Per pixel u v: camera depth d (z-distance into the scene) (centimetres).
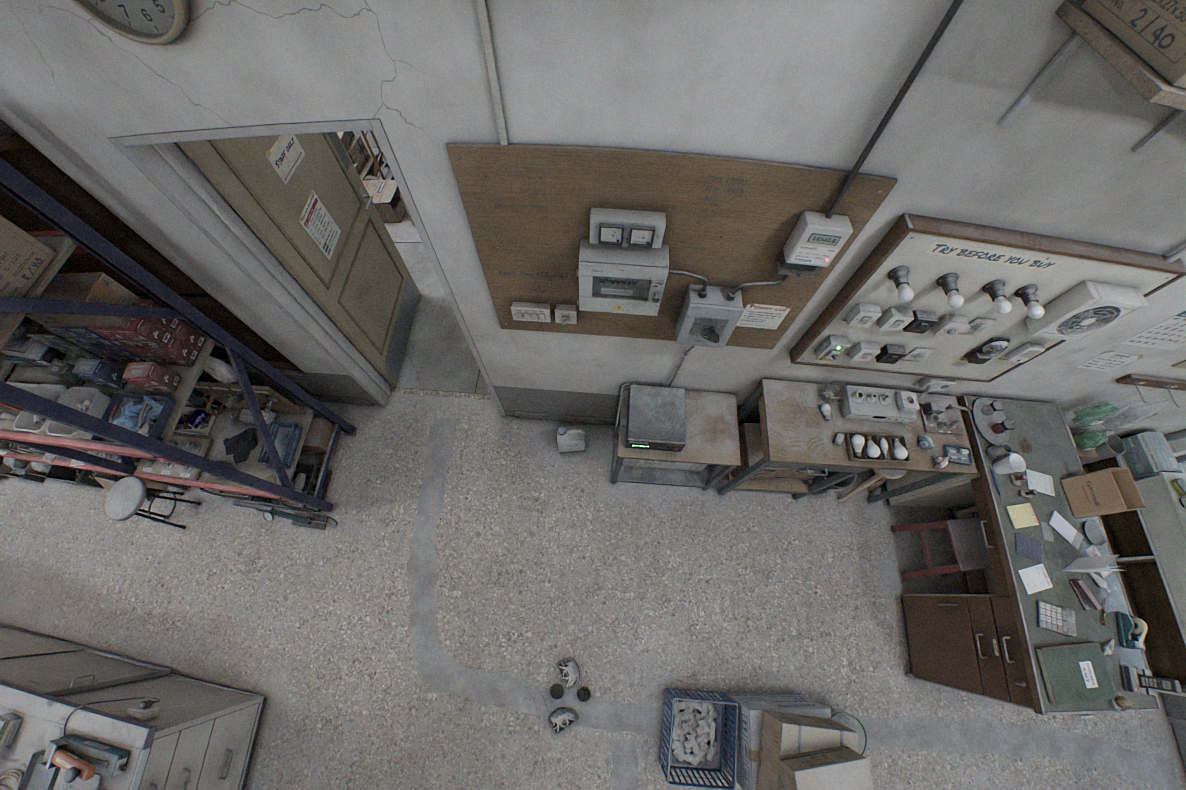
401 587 239.2
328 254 204.3
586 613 233.6
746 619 230.4
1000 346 142.6
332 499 261.0
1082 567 150.7
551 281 150.5
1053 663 140.5
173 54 81.5
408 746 204.5
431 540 250.8
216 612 230.8
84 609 228.9
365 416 285.2
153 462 225.2
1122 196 89.7
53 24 73.9
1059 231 103.0
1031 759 192.5
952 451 182.1
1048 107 75.5
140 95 90.1
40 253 103.4
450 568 244.1
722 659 221.9
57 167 116.6
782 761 152.0
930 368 169.1
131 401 150.4
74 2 67.5
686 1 70.4
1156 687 129.2
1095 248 103.1
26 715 140.9
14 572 237.0
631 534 251.9
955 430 186.9
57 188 124.9
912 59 73.1
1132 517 227.1
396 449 275.1
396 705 212.8
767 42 75.0
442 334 312.3
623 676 219.4
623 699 214.6
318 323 206.9
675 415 203.5
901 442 185.3
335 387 265.0
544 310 161.4
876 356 162.5
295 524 252.7
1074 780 186.6
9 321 97.4
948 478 194.1
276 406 231.1
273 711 209.6
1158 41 47.6
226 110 94.6
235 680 215.6
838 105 84.2
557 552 247.9
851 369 187.8
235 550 246.6
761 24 72.2
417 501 260.8
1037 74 70.5
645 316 165.0
